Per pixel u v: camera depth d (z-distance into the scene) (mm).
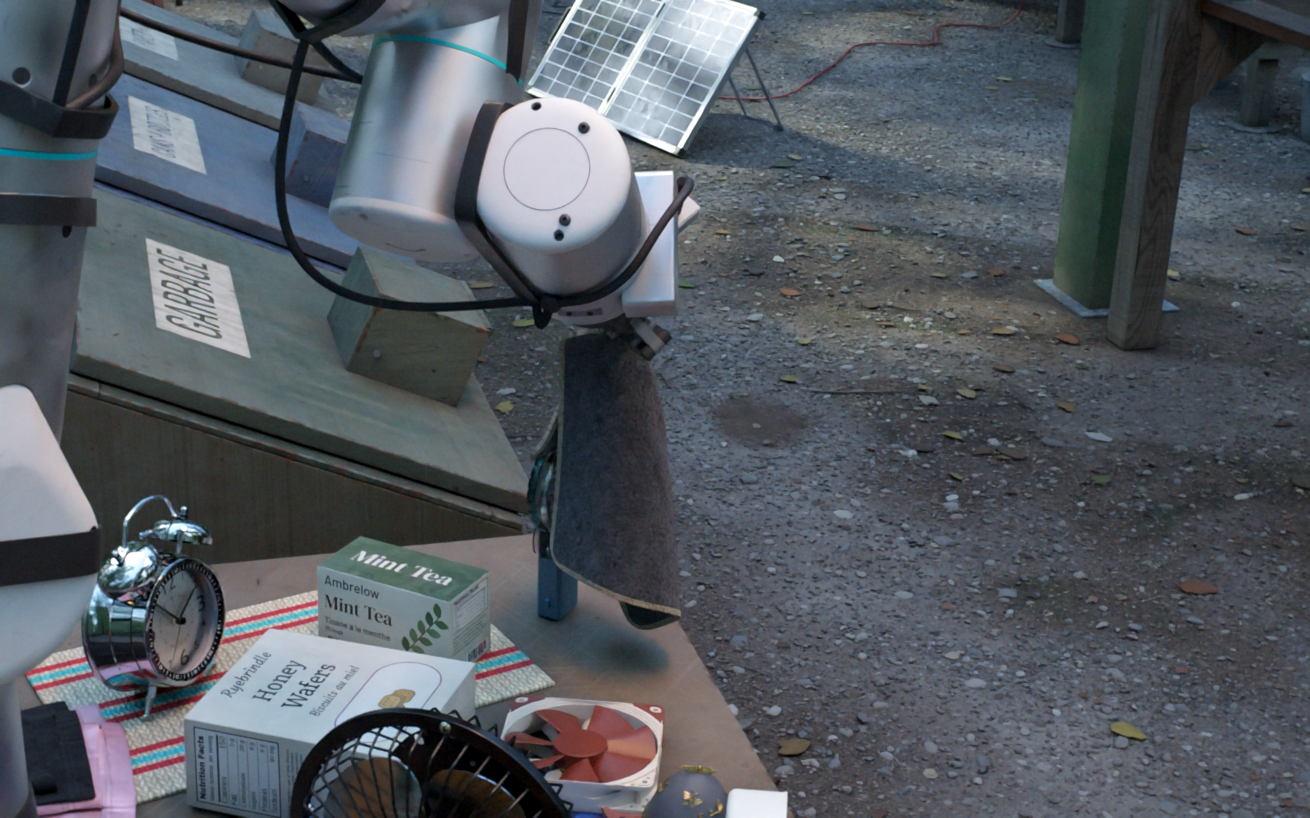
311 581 1719
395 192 1166
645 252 1232
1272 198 6445
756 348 4964
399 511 1907
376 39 1212
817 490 4178
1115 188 5174
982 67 8171
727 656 3503
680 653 1622
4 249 875
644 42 7015
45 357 908
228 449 1833
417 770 1196
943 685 3434
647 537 1544
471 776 1112
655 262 1278
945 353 4972
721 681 3417
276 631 1479
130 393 1806
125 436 1800
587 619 1671
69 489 927
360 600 1573
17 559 909
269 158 2845
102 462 1804
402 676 1422
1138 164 4885
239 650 1597
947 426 4525
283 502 1869
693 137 6644
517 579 1735
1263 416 4656
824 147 6846
